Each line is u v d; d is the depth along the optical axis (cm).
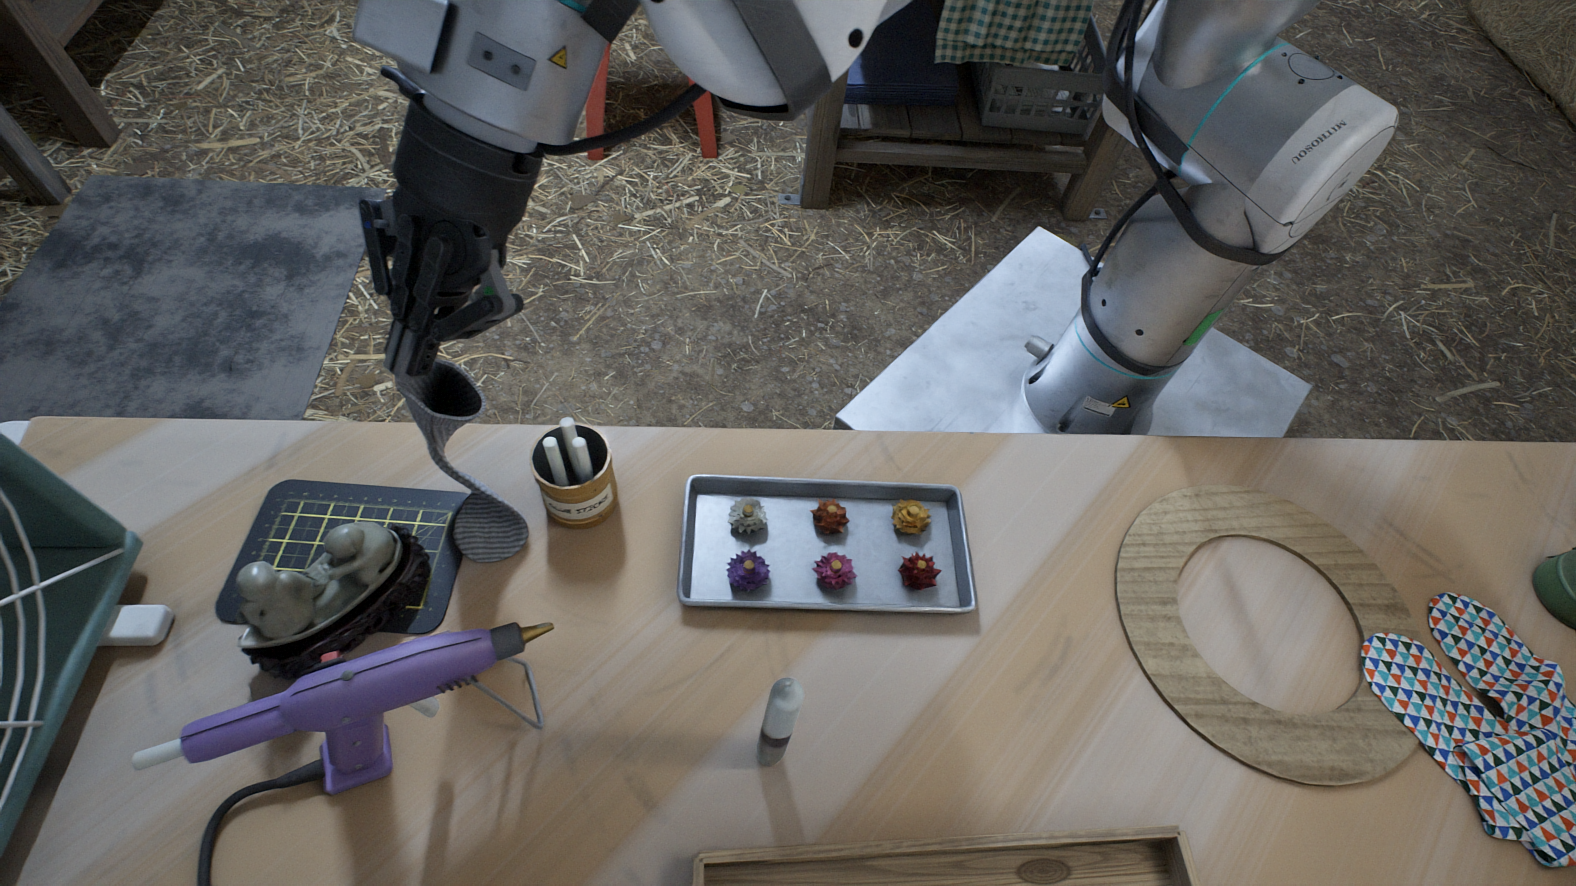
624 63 236.1
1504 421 187.6
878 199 211.9
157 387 158.3
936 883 55.8
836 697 62.7
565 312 179.8
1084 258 109.0
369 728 50.0
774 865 55.5
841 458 75.4
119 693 58.1
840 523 69.5
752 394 171.7
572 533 68.5
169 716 57.5
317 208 190.1
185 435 70.4
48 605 57.3
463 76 39.3
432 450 61.8
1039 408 91.7
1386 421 184.2
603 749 59.0
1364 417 184.2
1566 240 229.9
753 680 62.9
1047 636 67.2
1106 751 62.3
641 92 228.9
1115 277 76.3
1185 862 55.6
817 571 67.5
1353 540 75.5
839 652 64.8
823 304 188.5
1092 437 79.6
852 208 208.9
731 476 71.0
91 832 53.1
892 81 197.4
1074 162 199.9
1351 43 284.1
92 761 55.5
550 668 62.0
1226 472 78.7
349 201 192.5
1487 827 61.5
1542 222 233.8
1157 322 75.0
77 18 185.1
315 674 46.3
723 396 170.6
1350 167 59.1
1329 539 74.7
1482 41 294.2
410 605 63.5
